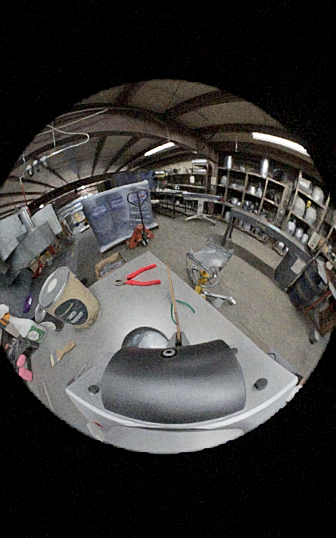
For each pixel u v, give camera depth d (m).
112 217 2.076
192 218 3.111
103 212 1.712
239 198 2.668
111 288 0.403
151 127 0.792
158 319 0.310
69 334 0.246
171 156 3.554
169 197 5.475
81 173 3.286
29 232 0.291
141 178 4.308
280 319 0.841
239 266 1.711
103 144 1.312
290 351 0.427
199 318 0.300
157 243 2.381
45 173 1.094
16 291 0.252
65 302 0.183
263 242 2.201
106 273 1.044
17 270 0.229
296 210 0.915
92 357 0.207
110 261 1.236
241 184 2.289
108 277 0.447
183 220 3.277
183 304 0.340
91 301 0.292
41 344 0.168
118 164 3.977
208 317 0.298
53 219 0.478
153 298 0.365
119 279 0.417
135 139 1.558
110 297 0.373
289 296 1.004
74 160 1.409
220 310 1.209
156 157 3.339
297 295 0.802
